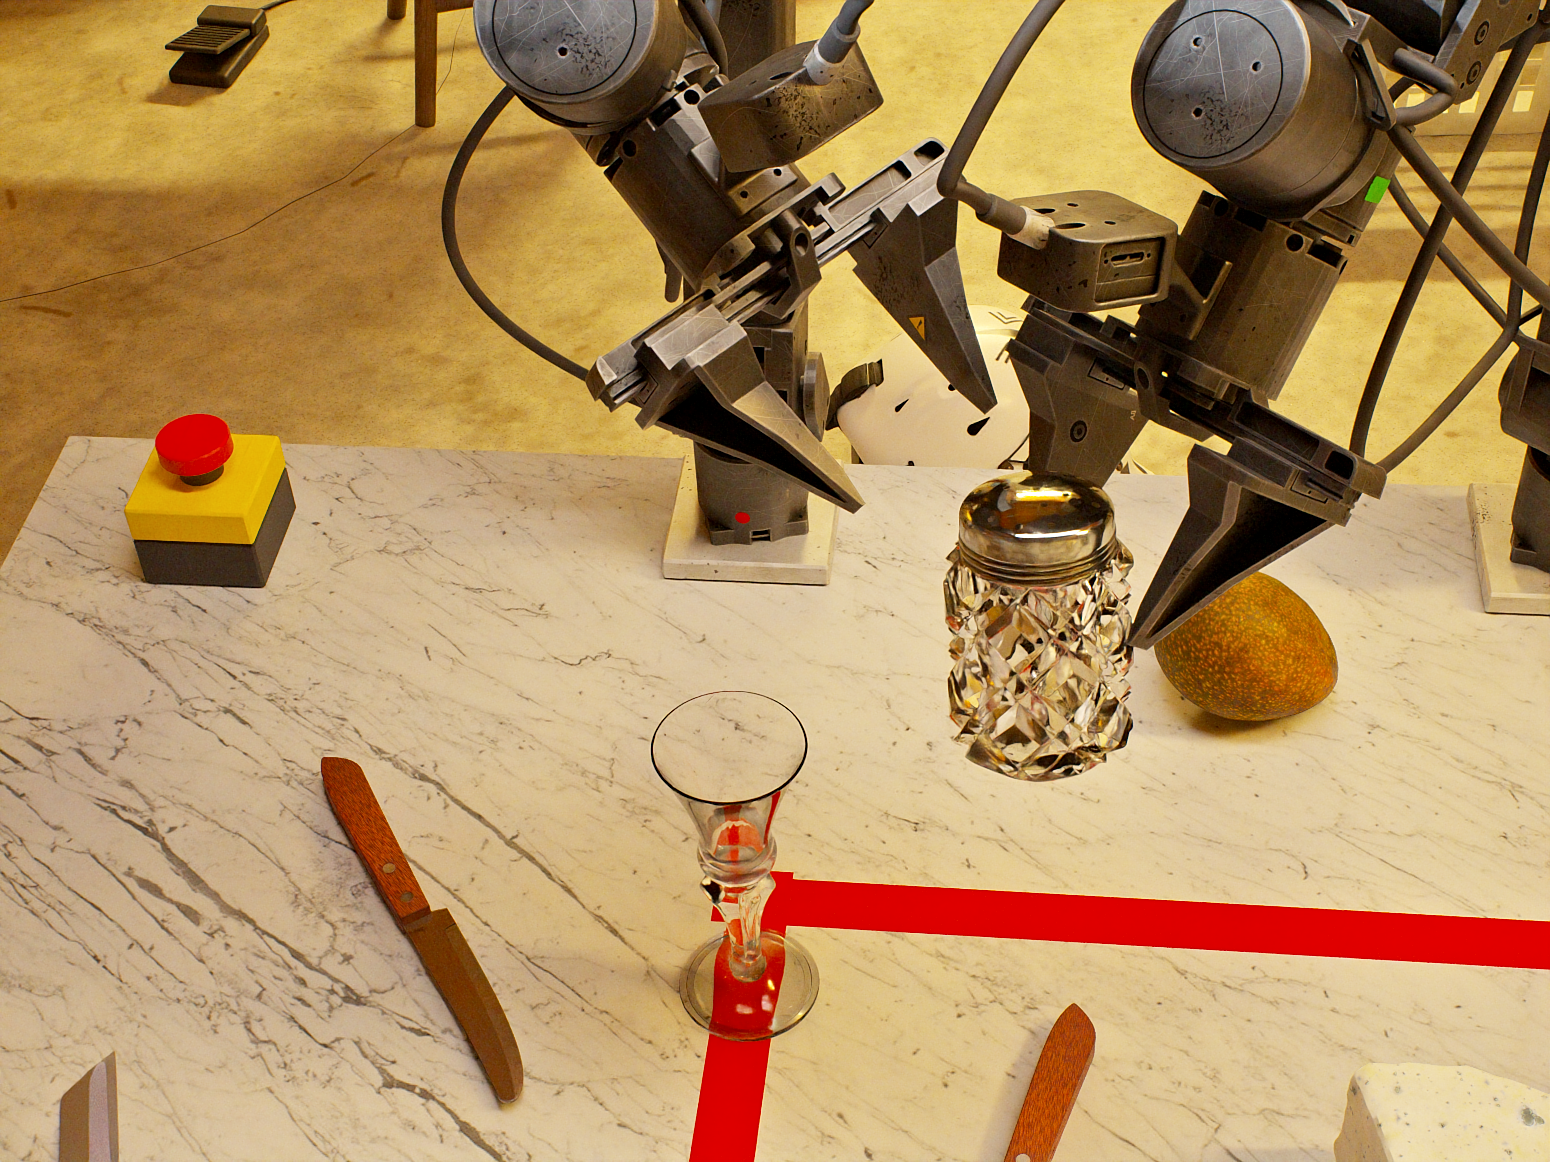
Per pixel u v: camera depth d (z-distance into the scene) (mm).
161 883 1103
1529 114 2930
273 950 1070
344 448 1340
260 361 2712
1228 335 790
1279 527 808
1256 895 1070
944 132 3018
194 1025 1041
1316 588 1220
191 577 1253
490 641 1216
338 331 2749
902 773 1135
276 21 3307
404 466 1326
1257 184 748
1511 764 1123
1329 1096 989
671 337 784
